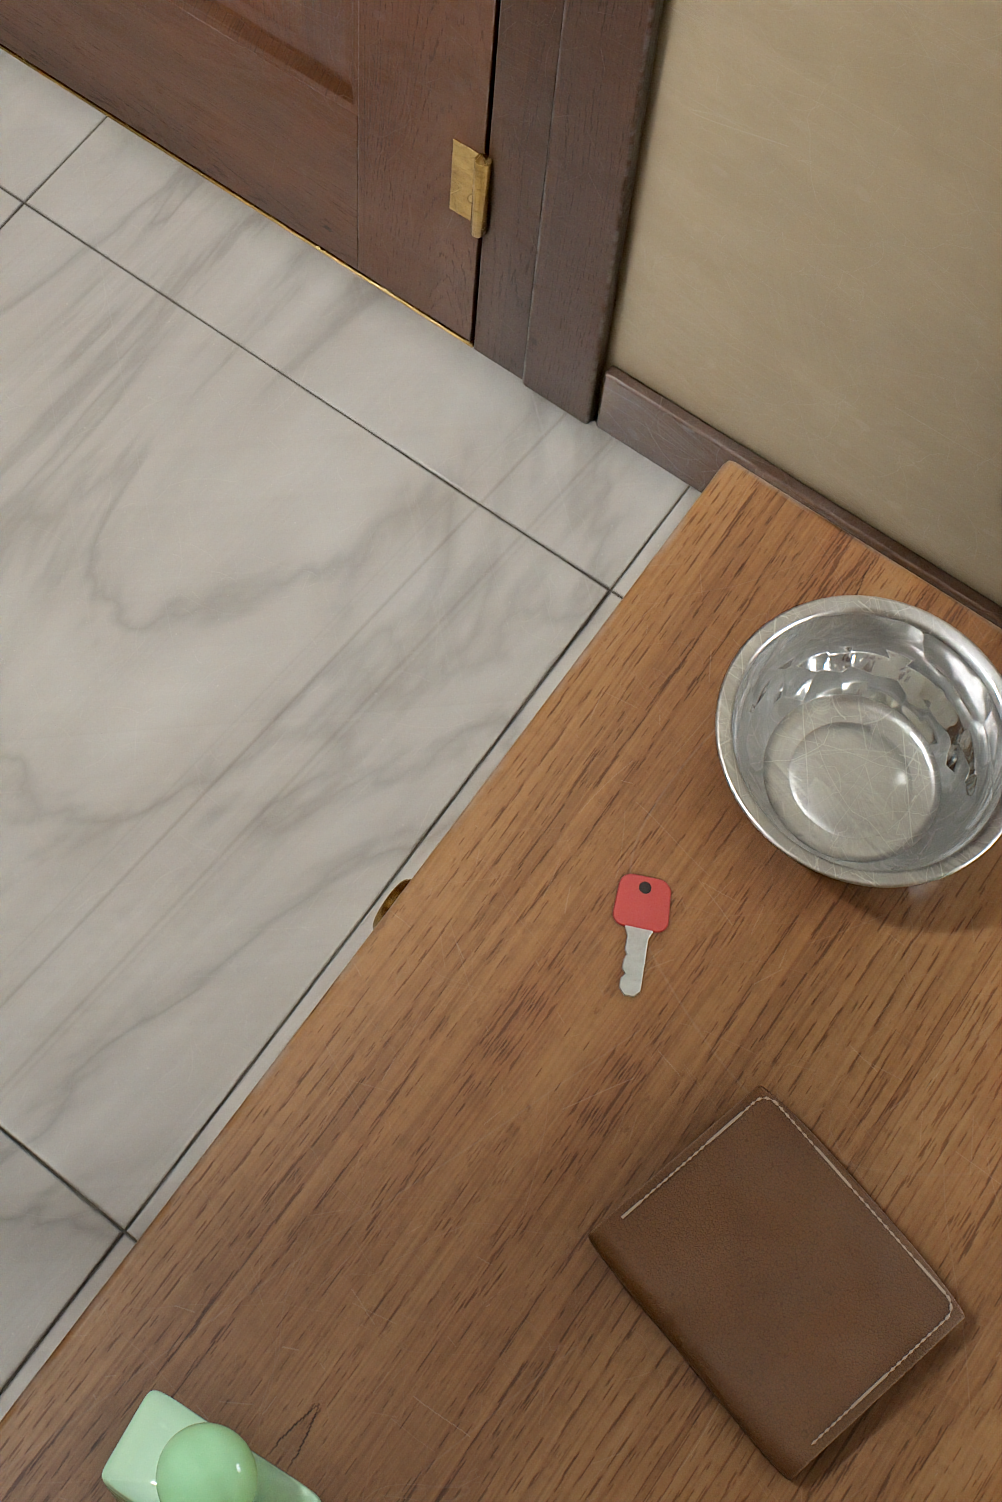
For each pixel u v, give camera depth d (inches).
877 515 76.18
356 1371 38.64
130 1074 72.67
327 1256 39.57
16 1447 38.32
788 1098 40.46
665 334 76.82
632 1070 40.84
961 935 41.70
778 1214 38.87
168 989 73.93
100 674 79.31
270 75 80.51
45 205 88.77
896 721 43.70
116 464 83.21
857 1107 40.33
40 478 83.08
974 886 42.12
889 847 42.54
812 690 43.83
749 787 42.48
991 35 57.75
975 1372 38.13
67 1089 72.54
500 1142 40.35
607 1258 38.87
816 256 68.62
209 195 88.62
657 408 79.37
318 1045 41.33
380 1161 40.30
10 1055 73.14
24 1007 73.87
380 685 78.61
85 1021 73.56
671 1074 40.77
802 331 71.71
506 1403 38.28
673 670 44.46
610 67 67.49
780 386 74.59
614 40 66.49
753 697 43.12
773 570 45.37
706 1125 40.31
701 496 46.26
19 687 79.22
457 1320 38.96
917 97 61.06
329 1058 41.21
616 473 82.05
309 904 75.05
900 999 41.20
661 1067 40.84
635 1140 40.25
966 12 57.76
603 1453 37.83
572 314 78.31
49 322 86.23
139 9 83.16
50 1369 38.89
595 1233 39.02
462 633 79.39
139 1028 73.36
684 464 80.79
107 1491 37.92
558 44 68.64
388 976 41.87
